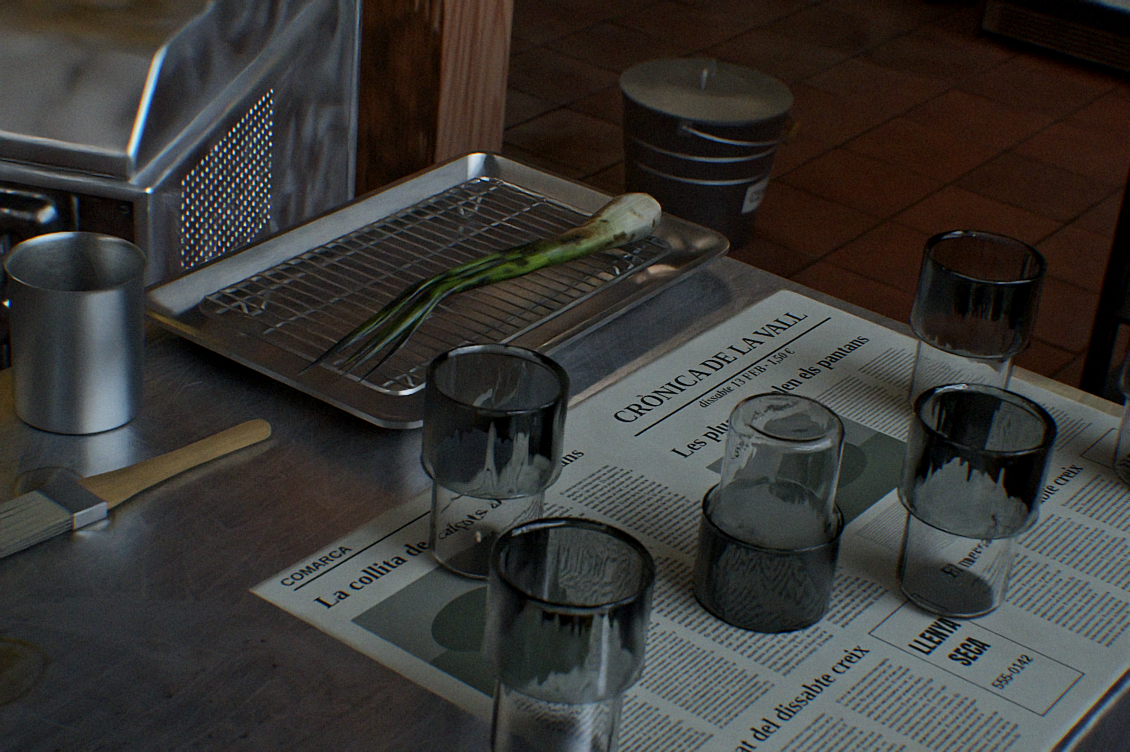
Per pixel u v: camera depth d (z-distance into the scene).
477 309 1.455
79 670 1.100
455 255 1.582
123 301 1.279
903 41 4.882
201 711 1.079
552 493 1.296
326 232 1.562
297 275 1.483
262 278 1.479
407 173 3.629
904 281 3.724
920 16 5.058
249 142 1.872
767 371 1.463
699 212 3.688
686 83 3.687
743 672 1.150
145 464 1.265
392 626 1.158
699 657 1.159
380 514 1.258
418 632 1.155
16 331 1.287
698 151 3.618
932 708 1.137
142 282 1.298
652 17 4.871
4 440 1.293
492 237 1.564
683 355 1.473
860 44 4.836
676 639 1.172
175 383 1.375
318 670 1.118
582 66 4.542
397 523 1.250
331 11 2.063
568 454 1.339
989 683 1.162
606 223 1.521
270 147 1.938
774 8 5.012
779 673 1.152
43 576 1.171
